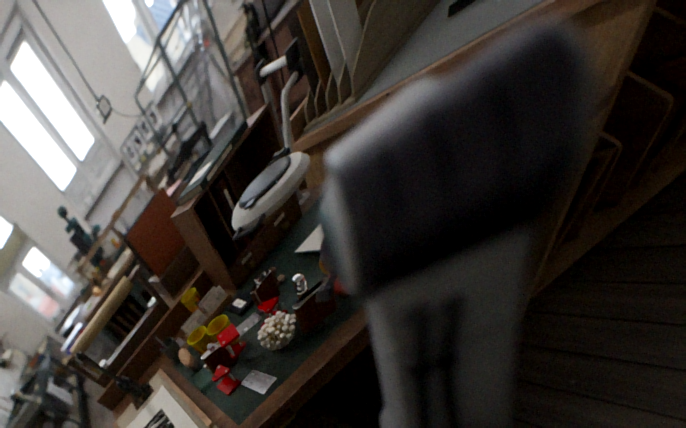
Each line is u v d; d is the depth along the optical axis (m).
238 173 0.907
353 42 0.697
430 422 0.191
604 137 0.636
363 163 0.125
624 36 0.425
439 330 0.151
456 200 0.111
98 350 3.349
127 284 1.046
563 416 0.726
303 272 0.764
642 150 0.675
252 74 3.448
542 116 0.091
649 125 0.644
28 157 3.888
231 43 3.966
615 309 0.750
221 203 0.824
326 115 0.818
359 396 1.128
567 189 0.586
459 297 0.136
